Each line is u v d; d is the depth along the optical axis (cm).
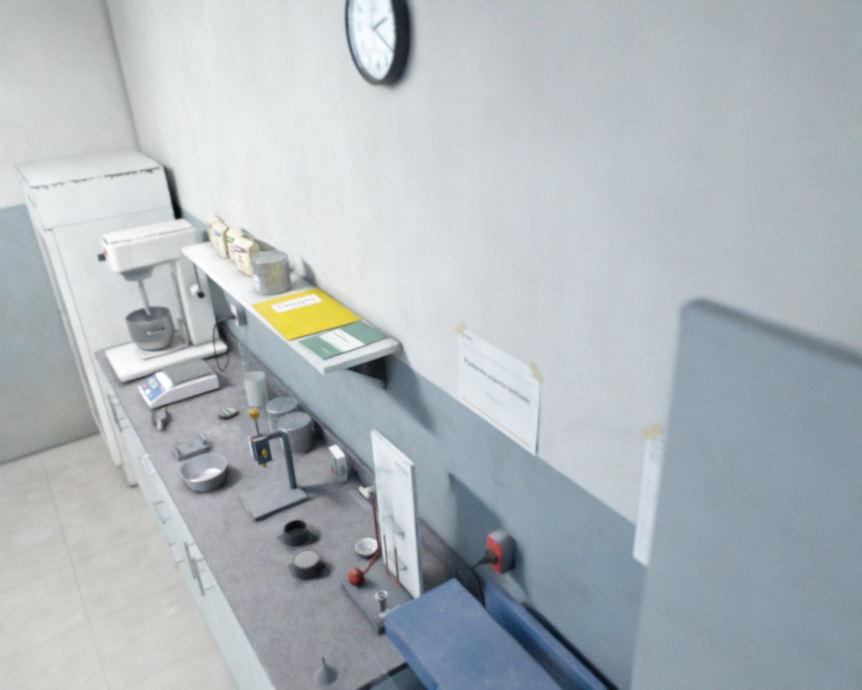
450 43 139.8
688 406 79.9
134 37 343.8
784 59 86.2
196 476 257.2
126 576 341.0
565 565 159.9
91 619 318.1
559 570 162.6
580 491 146.9
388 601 197.6
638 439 127.6
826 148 85.1
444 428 190.0
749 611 81.2
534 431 154.1
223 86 257.6
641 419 125.5
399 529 190.5
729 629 84.7
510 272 145.2
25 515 386.1
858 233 84.9
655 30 100.1
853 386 63.0
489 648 151.5
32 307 407.5
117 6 354.0
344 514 234.8
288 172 229.5
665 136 103.9
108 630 312.0
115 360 334.7
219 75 257.7
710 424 77.9
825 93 83.4
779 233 93.4
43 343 418.0
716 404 76.4
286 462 240.0
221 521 234.6
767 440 72.3
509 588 185.6
